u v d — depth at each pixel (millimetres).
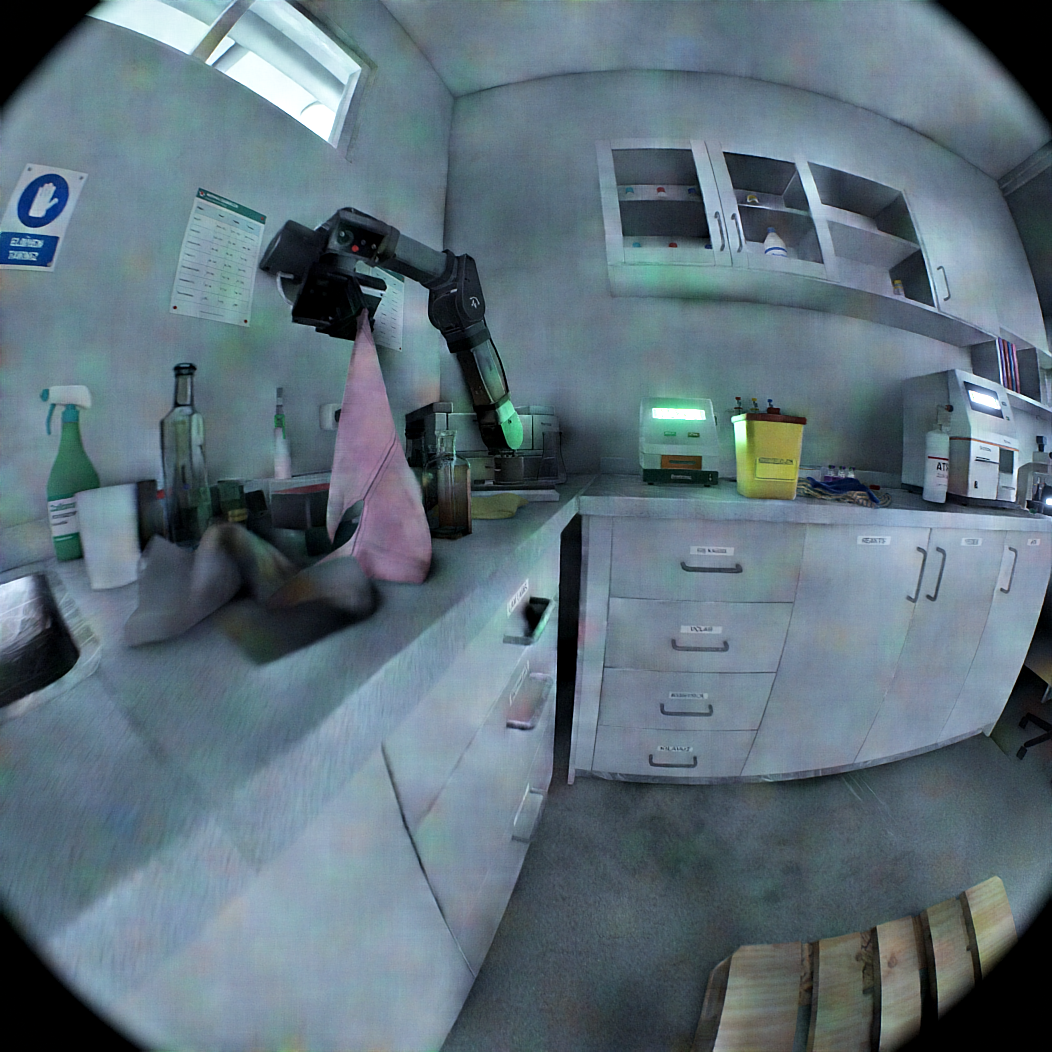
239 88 327
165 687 120
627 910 535
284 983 65
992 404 519
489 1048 188
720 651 747
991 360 652
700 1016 200
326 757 124
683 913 493
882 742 662
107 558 210
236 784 83
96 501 199
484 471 994
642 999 285
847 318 1016
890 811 519
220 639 177
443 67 996
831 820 607
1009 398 647
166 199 337
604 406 1375
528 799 641
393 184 1015
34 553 228
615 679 871
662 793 908
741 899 482
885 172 718
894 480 1039
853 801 633
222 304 559
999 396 506
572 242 1285
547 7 613
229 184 460
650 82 980
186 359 509
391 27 621
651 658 837
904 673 630
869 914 252
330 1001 82
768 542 720
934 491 687
